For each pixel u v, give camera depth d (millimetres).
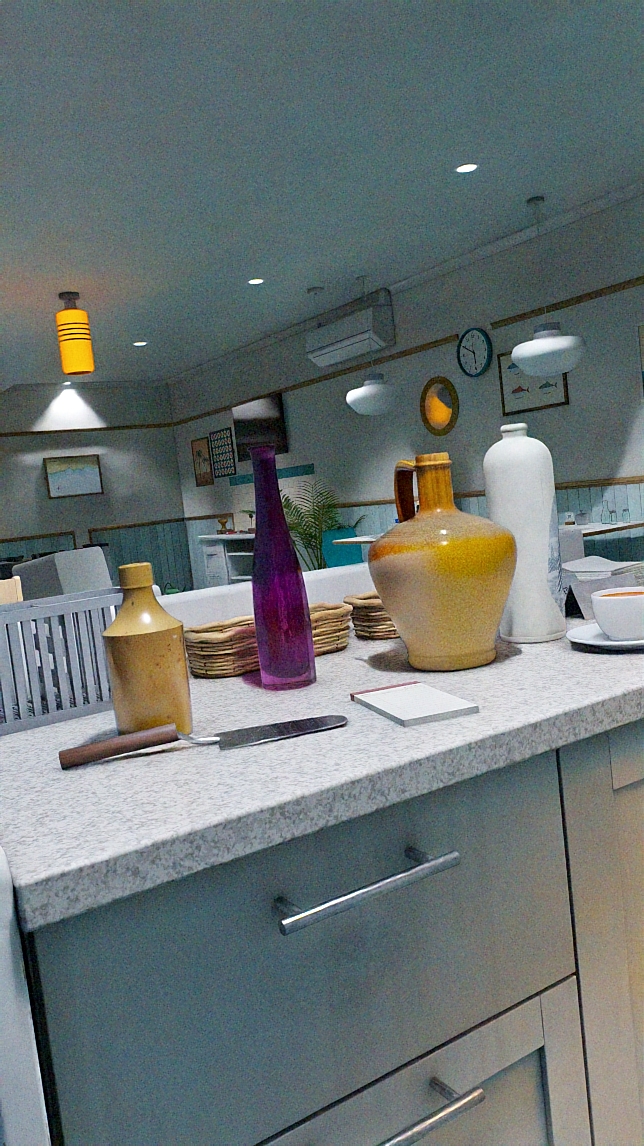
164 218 3533
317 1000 726
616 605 1056
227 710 975
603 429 5680
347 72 2470
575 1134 891
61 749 888
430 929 788
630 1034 933
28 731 982
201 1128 673
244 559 9509
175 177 3109
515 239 6033
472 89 2669
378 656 1188
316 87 2540
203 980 672
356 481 7996
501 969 834
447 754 755
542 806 860
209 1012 675
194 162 2993
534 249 5939
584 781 890
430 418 7029
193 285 6440
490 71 2562
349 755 760
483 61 2495
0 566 6781
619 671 952
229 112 2640
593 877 899
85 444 10478
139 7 2038
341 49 2337
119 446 10697
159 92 2464
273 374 8918
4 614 974
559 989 876
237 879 686
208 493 10508
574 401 5840
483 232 5896
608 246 5457
